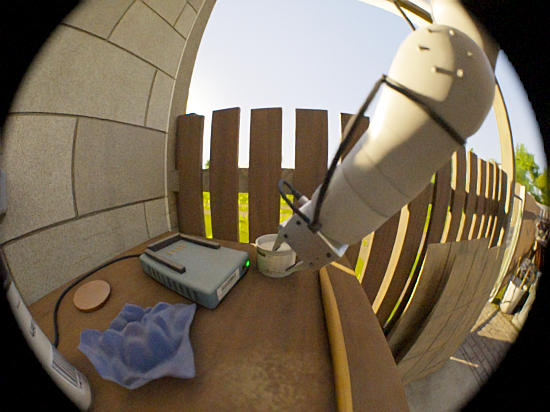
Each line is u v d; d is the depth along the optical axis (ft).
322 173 1.418
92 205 0.773
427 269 1.132
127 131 1.043
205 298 0.624
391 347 1.243
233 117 1.447
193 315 0.544
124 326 0.355
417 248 1.356
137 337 0.326
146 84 1.072
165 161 1.688
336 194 0.418
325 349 0.444
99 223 0.849
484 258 0.618
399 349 1.221
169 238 1.013
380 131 0.277
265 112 1.391
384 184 0.303
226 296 0.774
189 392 0.221
